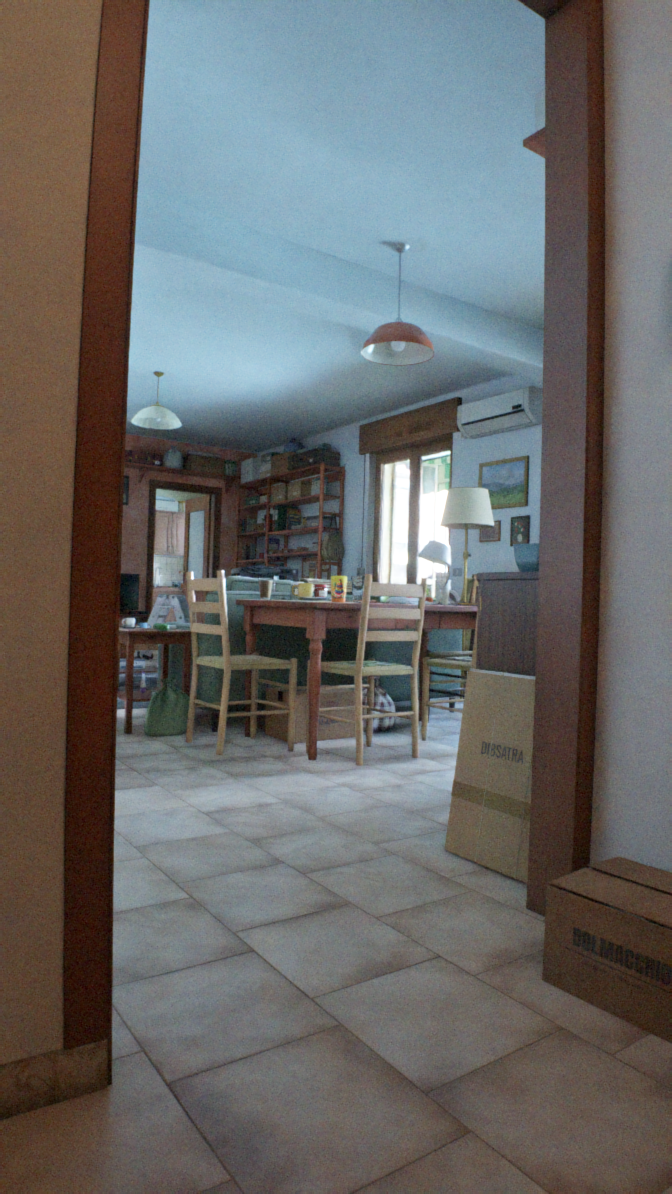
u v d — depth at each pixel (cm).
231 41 251.9
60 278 104.6
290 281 403.3
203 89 278.1
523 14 234.6
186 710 401.0
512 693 212.2
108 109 107.1
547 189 182.1
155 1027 125.8
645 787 163.4
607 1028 128.8
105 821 108.9
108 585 108.8
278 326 533.3
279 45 253.6
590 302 172.3
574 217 175.1
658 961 126.5
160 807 261.7
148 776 306.3
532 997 139.6
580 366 173.1
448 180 337.5
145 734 391.8
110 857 109.4
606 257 175.2
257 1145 98.1
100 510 108.0
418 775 323.9
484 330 488.6
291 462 856.0
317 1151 97.3
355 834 238.9
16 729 102.3
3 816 101.4
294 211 370.5
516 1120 104.4
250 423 837.0
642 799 163.9
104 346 107.8
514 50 251.7
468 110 286.3
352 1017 131.5
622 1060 119.3
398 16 238.2
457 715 502.9
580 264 173.5
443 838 237.1
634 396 168.4
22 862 102.8
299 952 156.3
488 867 208.9
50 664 104.9
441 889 193.9
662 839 159.5
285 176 338.6
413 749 352.1
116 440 109.1
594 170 173.2
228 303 492.8
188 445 946.6
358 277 429.4
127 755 344.9
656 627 162.6
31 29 101.0
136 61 109.3
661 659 161.3
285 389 696.1
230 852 217.7
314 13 238.0
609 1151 97.7
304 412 780.7
